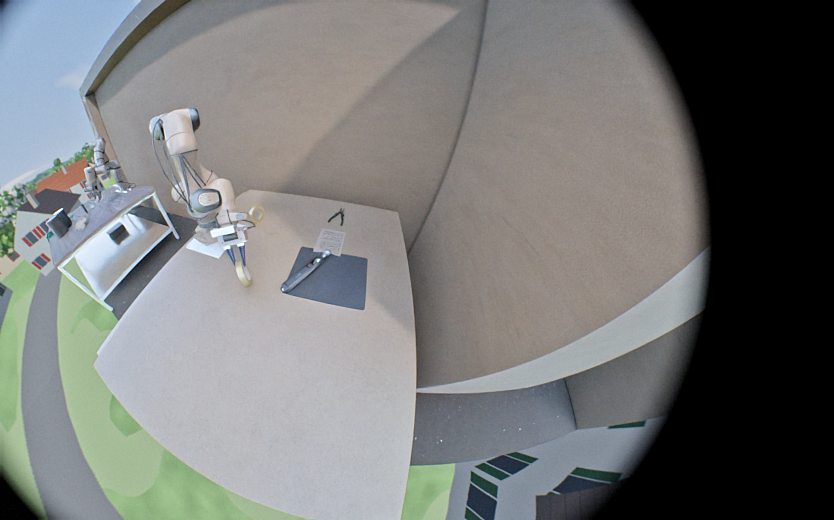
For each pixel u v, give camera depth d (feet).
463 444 1.641
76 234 2.625
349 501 0.549
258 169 4.761
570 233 0.606
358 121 3.252
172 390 1.158
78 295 13.315
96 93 3.416
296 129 3.725
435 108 2.548
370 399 1.330
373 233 3.376
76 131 11.457
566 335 0.468
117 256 4.409
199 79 3.127
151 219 7.634
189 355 1.514
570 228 0.608
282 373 1.534
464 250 2.313
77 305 12.568
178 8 1.592
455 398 2.519
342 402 1.321
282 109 3.455
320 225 3.511
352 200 4.615
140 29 1.647
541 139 0.839
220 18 1.954
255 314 2.046
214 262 2.653
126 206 3.787
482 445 1.463
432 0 1.127
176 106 3.773
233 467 0.728
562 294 0.606
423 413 2.425
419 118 2.803
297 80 2.926
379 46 2.082
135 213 8.183
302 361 1.650
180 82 3.202
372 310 2.148
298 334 1.890
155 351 1.430
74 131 11.086
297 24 2.046
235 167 4.912
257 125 3.855
